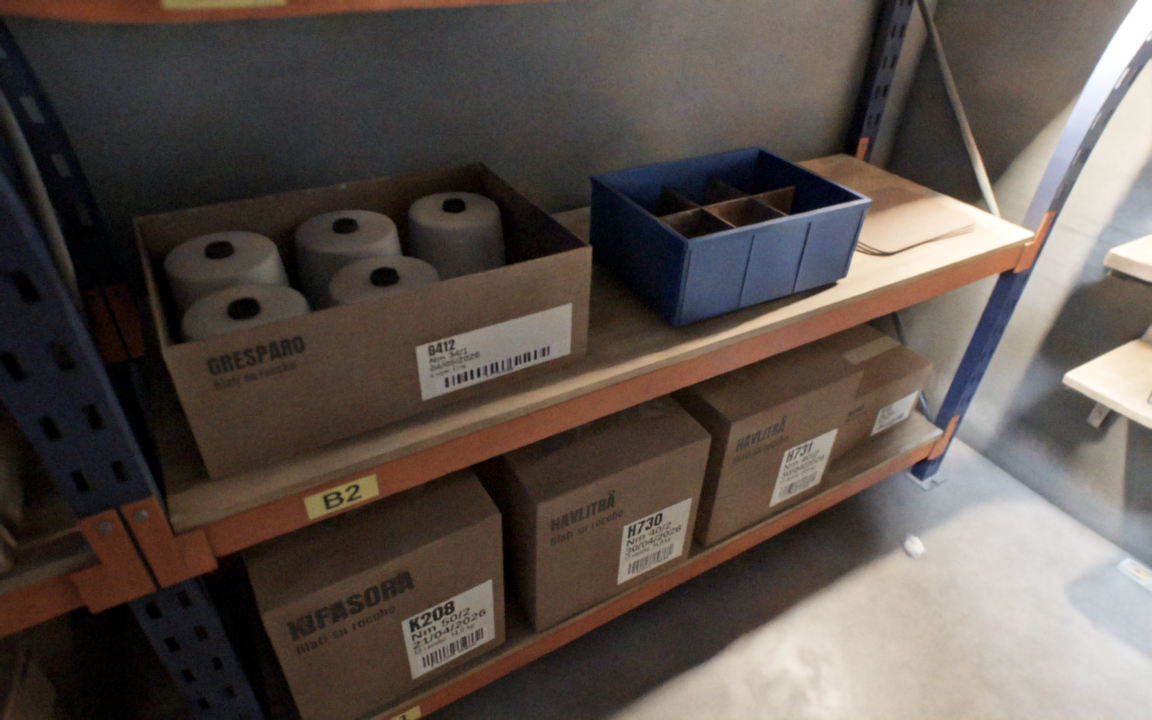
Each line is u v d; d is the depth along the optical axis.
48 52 0.991
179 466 0.866
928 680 1.518
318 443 0.902
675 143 1.652
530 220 1.109
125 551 0.773
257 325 0.775
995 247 1.481
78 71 1.014
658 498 1.317
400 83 1.254
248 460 0.859
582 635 1.578
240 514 0.834
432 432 0.936
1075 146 1.433
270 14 0.579
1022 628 1.634
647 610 1.637
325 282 1.025
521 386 1.025
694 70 1.570
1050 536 1.868
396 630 1.136
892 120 2.026
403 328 0.876
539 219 1.080
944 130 1.944
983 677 1.529
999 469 2.075
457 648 1.259
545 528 1.187
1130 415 1.441
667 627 1.603
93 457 0.702
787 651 1.565
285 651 1.021
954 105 1.653
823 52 1.744
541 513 1.158
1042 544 1.845
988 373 2.030
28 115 0.956
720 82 1.626
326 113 1.216
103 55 1.017
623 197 1.194
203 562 0.836
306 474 0.865
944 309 2.099
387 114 1.271
